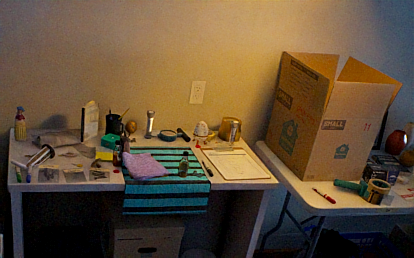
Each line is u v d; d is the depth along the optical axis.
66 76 2.268
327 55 2.399
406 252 2.796
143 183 2.032
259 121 2.577
